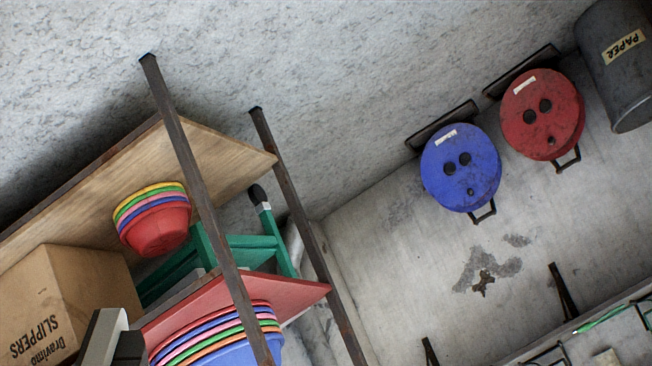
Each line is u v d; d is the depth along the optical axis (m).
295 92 2.866
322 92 2.945
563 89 3.382
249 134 2.976
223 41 2.444
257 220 3.649
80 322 2.553
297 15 2.492
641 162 3.436
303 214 2.758
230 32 2.422
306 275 3.749
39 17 2.042
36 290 2.575
